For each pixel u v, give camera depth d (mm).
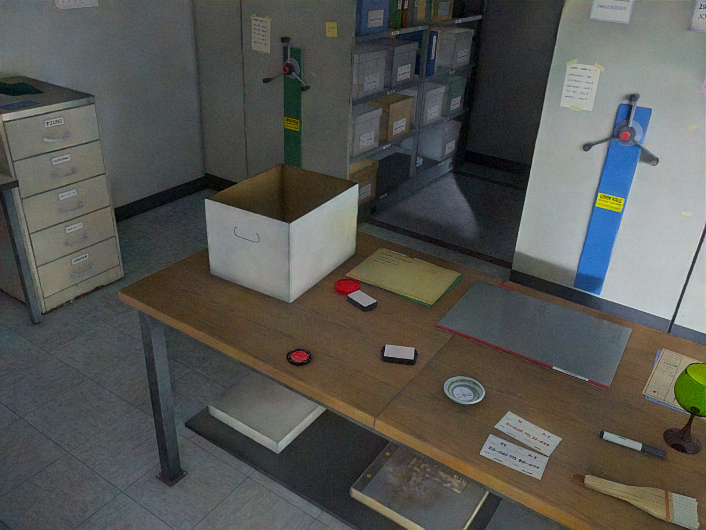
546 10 4578
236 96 4055
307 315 1734
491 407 1430
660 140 2726
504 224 4258
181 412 2475
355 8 3343
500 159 5223
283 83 3793
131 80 3761
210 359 2785
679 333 3000
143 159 4017
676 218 2811
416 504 1809
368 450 2047
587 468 1278
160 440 2085
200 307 1745
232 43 3902
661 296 2983
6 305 3090
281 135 3962
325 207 1811
